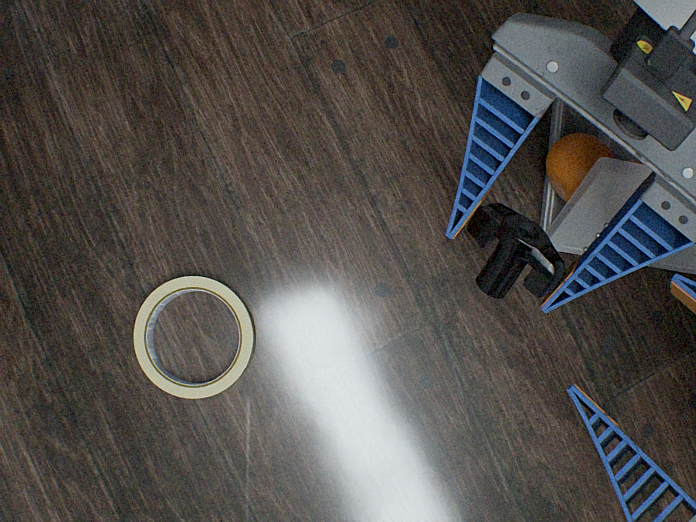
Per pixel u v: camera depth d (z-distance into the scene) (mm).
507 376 649
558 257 409
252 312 651
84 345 646
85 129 663
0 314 648
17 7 673
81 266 652
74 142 662
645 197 365
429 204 661
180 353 647
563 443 645
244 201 659
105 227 656
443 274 656
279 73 669
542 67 357
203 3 674
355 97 668
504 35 360
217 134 664
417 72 671
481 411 646
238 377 622
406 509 638
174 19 673
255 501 637
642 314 655
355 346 650
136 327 625
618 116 297
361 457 642
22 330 647
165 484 637
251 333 626
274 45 672
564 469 643
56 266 652
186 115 665
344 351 649
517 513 639
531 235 422
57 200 657
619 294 657
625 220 375
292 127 665
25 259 652
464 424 645
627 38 336
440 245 658
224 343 648
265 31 673
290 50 671
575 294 408
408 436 644
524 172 665
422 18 676
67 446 639
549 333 653
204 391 621
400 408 646
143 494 636
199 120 665
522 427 646
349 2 676
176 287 628
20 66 667
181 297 651
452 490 640
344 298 653
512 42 359
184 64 669
